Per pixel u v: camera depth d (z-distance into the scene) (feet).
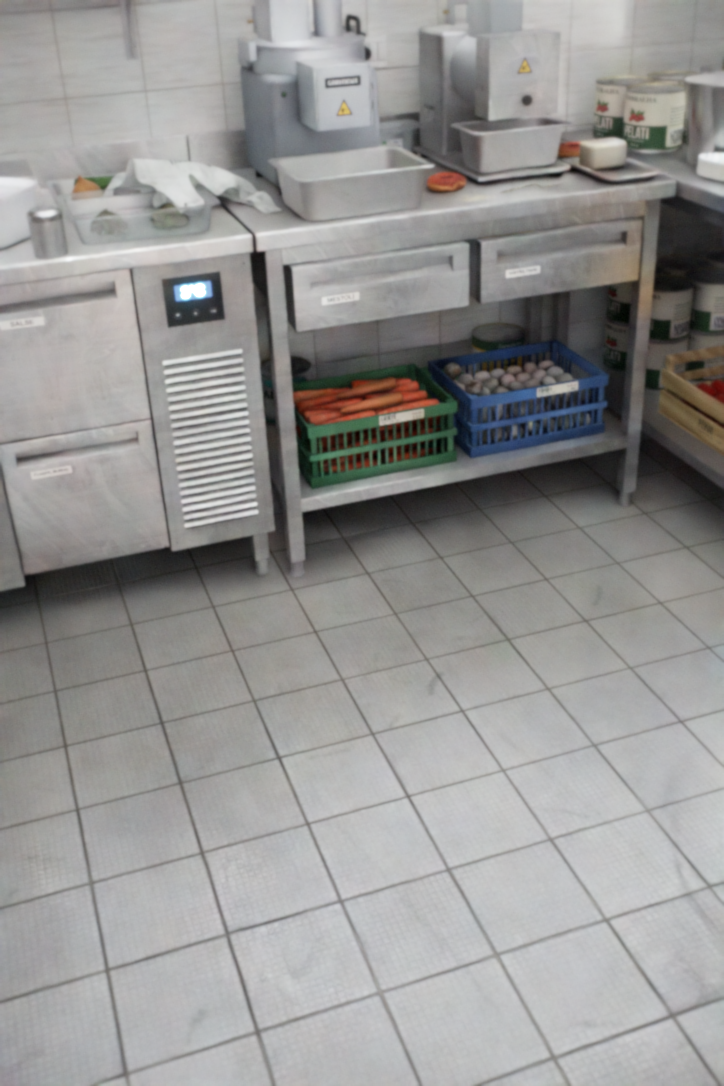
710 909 6.444
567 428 10.279
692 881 6.628
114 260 7.912
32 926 6.529
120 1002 6.058
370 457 9.607
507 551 9.964
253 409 8.850
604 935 6.315
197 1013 5.979
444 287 8.883
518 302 11.738
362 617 9.155
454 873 6.753
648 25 10.833
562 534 10.185
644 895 6.552
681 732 7.780
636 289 9.583
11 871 6.905
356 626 9.046
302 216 8.441
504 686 8.300
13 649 8.961
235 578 9.752
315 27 8.955
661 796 7.247
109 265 7.916
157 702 8.296
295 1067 5.682
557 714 7.998
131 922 6.527
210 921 6.510
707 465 9.664
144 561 10.059
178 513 9.048
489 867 6.784
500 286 9.041
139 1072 5.692
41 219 7.657
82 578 9.849
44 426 8.359
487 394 10.201
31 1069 5.731
